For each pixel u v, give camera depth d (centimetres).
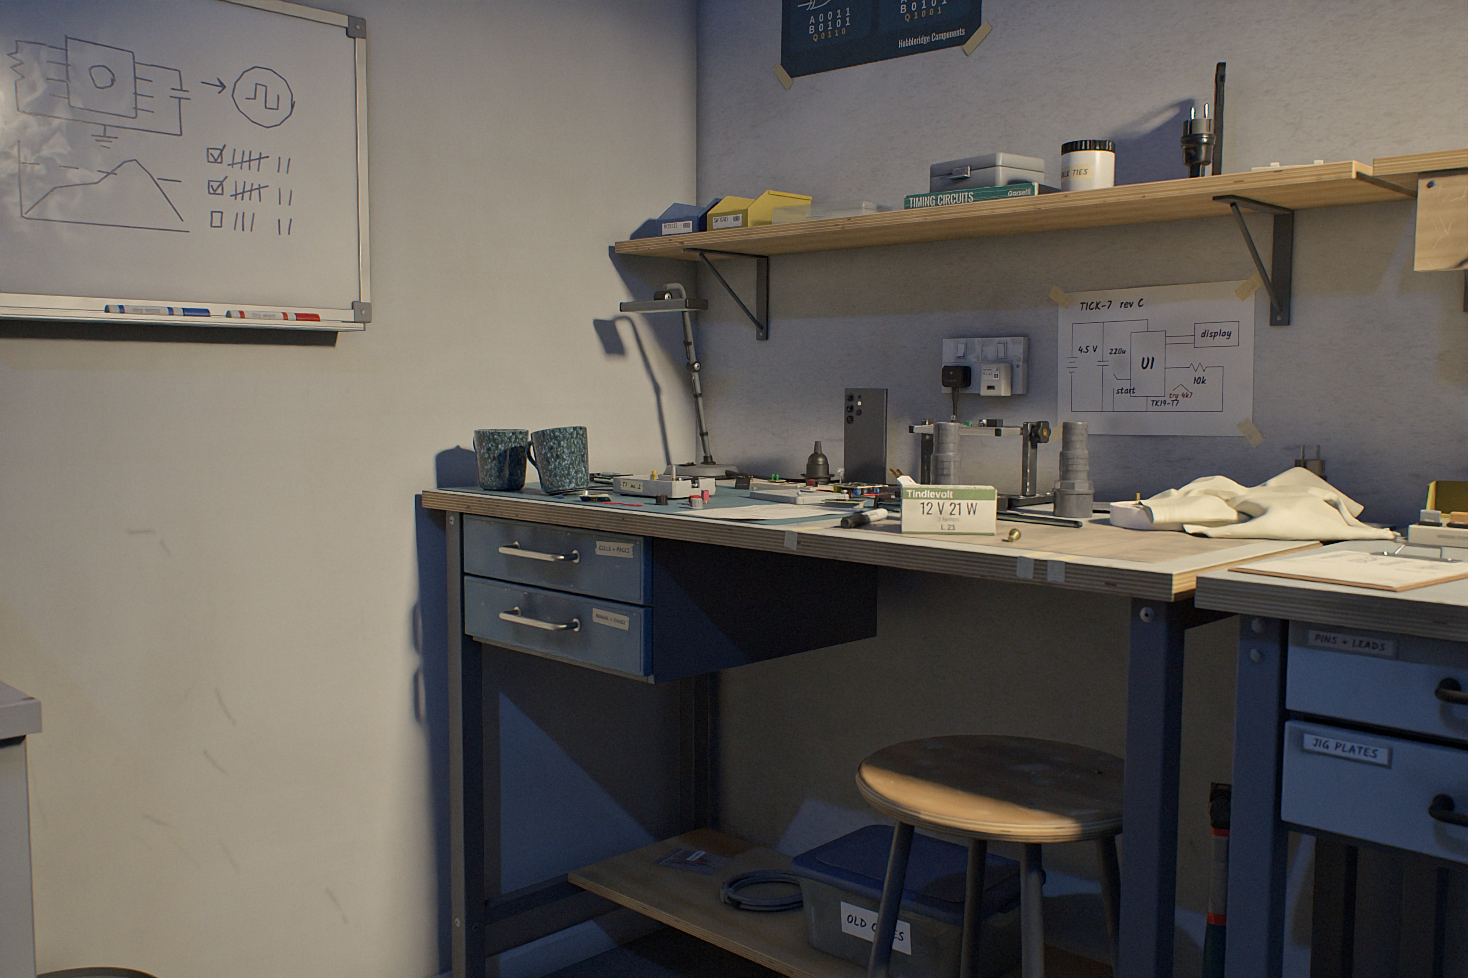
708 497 183.0
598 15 228.8
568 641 187.5
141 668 179.6
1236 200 158.9
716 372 247.2
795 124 229.9
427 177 206.6
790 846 241.0
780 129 232.5
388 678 207.3
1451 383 159.1
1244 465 177.5
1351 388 167.2
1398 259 162.5
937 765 148.0
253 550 190.0
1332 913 164.9
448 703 215.7
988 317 204.5
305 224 191.2
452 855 212.6
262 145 185.8
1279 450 174.1
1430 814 105.5
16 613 167.8
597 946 241.0
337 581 199.9
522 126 218.9
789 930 202.1
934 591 214.8
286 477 192.9
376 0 198.3
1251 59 173.7
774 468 238.2
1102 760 150.0
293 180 189.5
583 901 239.4
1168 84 181.9
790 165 231.3
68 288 168.6
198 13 178.2
